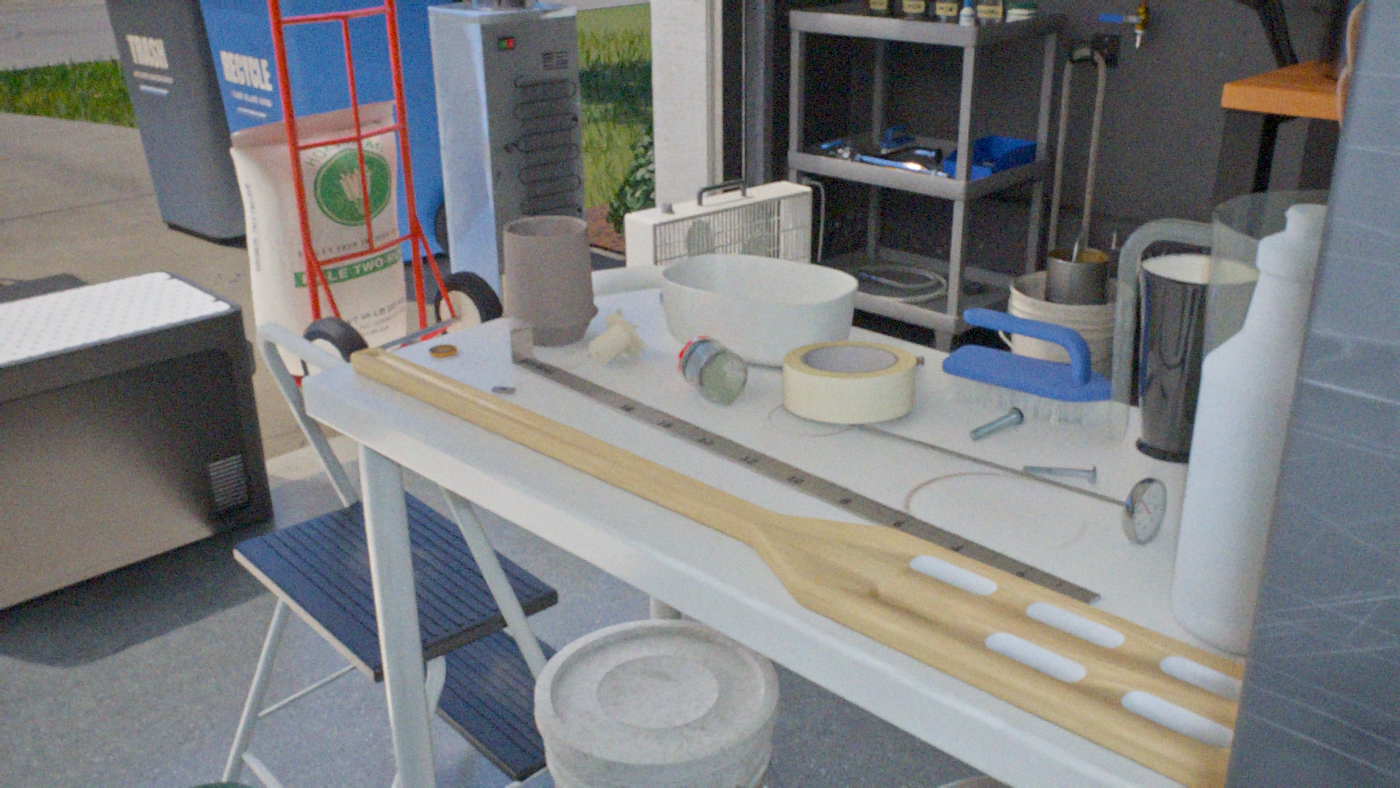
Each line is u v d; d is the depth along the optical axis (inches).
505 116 137.61
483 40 133.35
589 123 278.88
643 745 49.07
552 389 44.19
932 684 28.04
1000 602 29.87
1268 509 27.30
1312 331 10.42
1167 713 26.35
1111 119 135.18
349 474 115.79
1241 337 27.65
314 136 131.01
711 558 33.26
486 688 69.53
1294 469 10.84
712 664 53.99
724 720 50.45
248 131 124.31
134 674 87.32
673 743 49.16
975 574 31.06
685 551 33.61
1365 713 11.01
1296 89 93.44
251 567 64.48
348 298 133.76
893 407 40.63
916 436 40.20
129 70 186.30
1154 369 37.28
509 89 136.99
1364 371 10.21
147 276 109.56
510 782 76.49
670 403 42.91
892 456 38.86
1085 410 40.56
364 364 45.18
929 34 125.05
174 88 179.11
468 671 71.16
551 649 73.06
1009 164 134.79
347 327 124.84
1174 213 133.18
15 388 90.94
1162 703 26.36
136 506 99.41
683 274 48.82
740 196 124.16
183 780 77.08
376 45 161.67
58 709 83.80
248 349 103.52
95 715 83.14
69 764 78.62
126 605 95.56
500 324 46.26
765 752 51.24
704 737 49.48
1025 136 142.89
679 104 145.41
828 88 155.27
